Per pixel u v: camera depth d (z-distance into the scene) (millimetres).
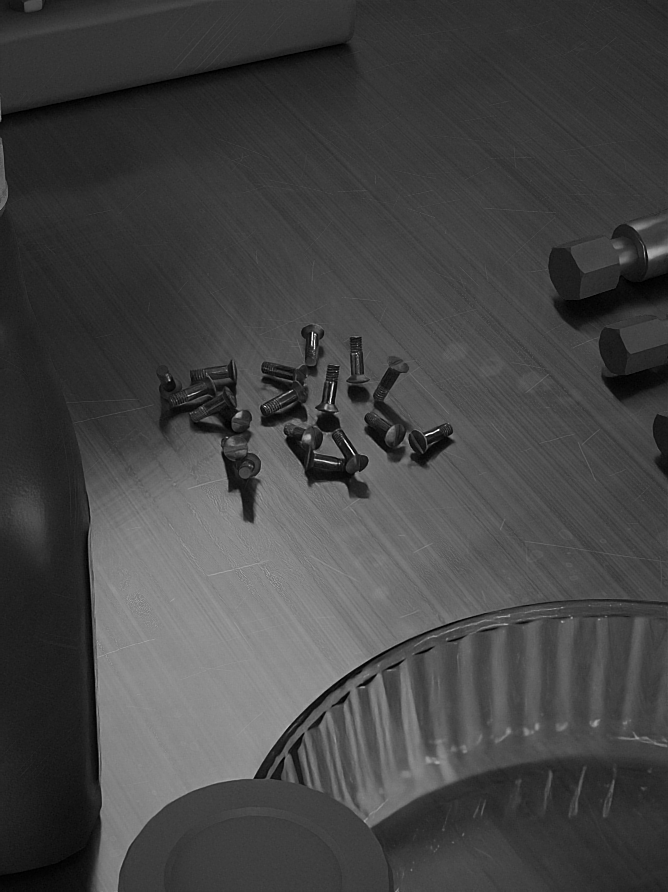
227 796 458
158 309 953
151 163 1052
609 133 1092
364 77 1129
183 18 1095
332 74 1130
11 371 615
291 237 1004
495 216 1025
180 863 445
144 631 789
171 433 883
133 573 814
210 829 452
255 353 929
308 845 450
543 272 988
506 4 1202
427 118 1097
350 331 945
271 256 990
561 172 1060
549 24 1185
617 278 964
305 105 1103
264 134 1078
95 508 843
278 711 759
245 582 812
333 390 890
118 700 761
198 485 857
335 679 773
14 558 616
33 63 1068
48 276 971
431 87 1123
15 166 1045
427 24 1179
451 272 985
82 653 656
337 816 455
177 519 840
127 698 762
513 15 1192
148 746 744
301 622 796
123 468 864
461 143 1078
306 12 1128
